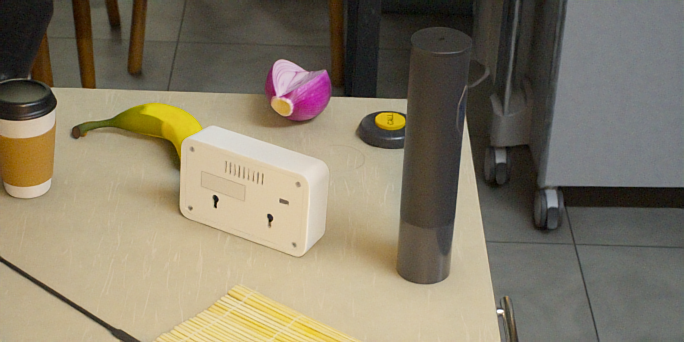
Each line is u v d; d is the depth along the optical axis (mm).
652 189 2998
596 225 2874
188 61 3398
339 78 3312
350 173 1540
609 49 2679
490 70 2785
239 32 3538
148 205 1472
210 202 1432
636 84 2717
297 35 3537
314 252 1413
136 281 1361
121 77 3317
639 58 2691
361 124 1605
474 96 3309
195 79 3324
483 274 1393
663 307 2651
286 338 1285
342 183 1523
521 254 2777
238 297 1328
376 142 1585
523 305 2639
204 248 1411
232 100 1666
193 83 3307
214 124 1617
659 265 2765
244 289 1335
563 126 2754
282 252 1411
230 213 1425
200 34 3520
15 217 1444
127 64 3337
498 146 2970
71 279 1359
